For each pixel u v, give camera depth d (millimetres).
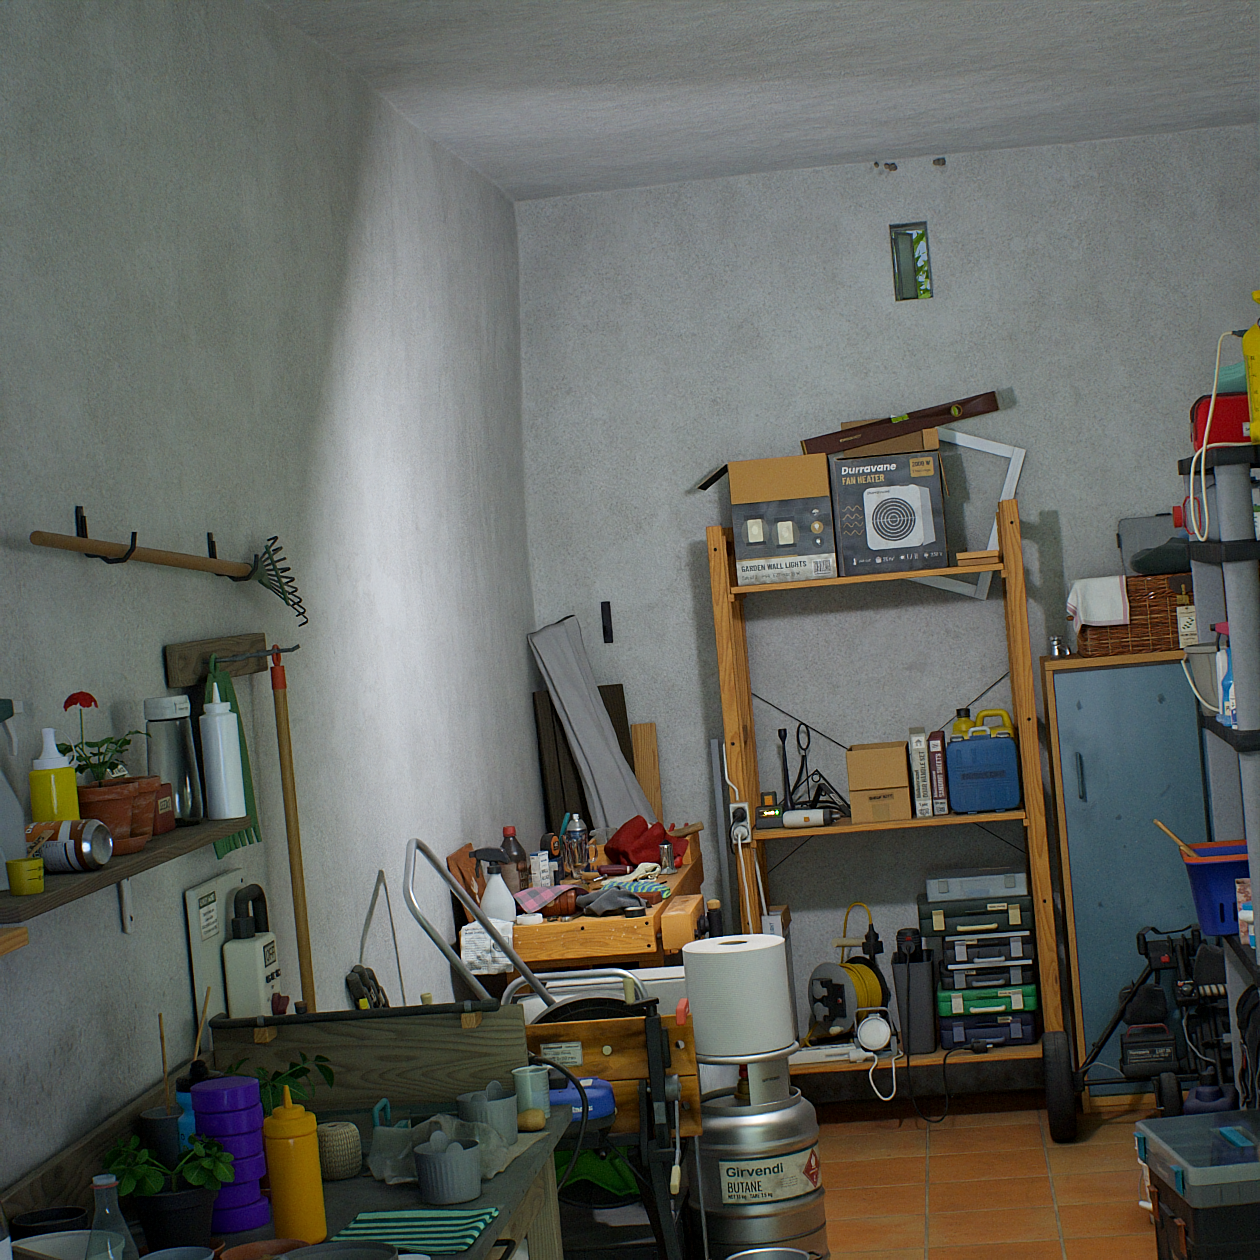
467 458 7281
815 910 8201
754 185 8151
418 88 6245
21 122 3823
